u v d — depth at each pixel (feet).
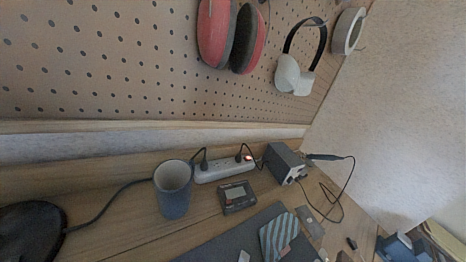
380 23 1.413
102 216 0.723
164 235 0.775
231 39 0.554
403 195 1.358
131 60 0.586
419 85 1.189
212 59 0.608
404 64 1.276
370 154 1.637
